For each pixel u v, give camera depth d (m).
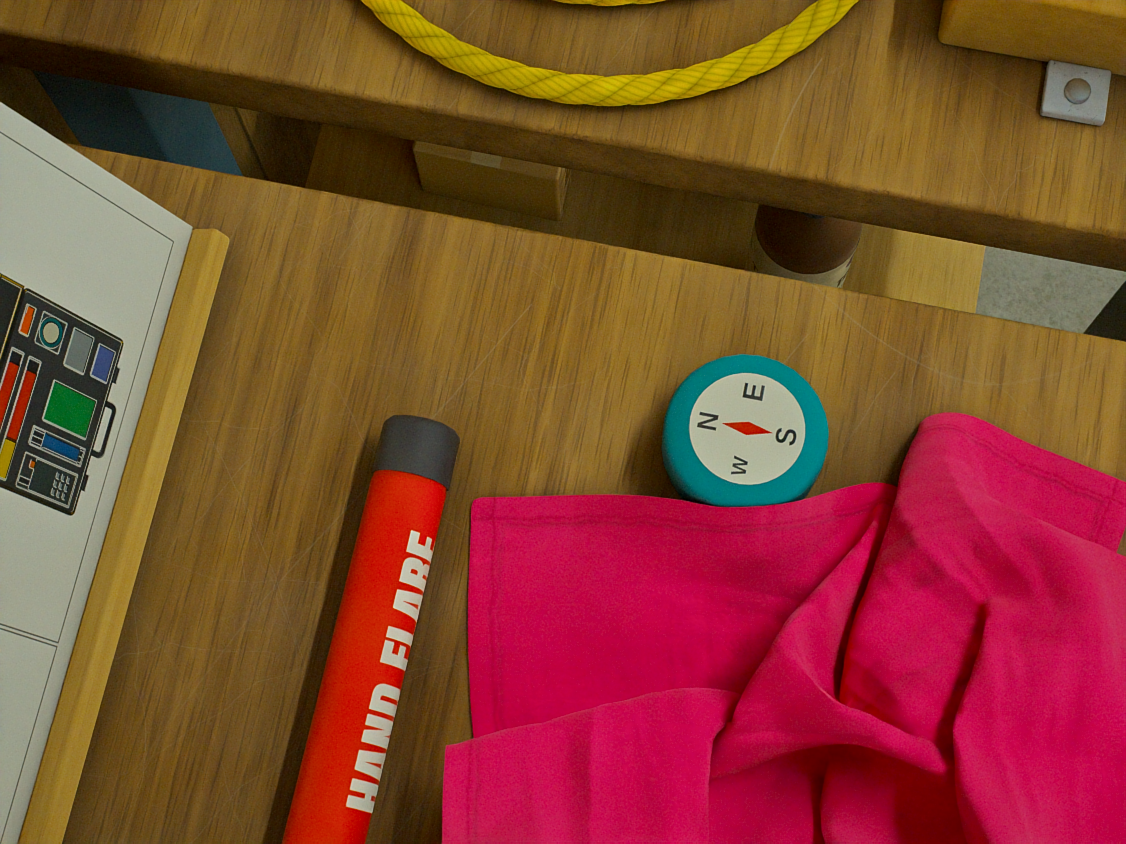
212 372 0.655
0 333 0.580
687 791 0.577
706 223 1.355
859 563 0.608
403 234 0.669
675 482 0.626
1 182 0.578
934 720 0.578
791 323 0.657
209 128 0.955
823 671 0.600
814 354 0.653
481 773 0.582
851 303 0.658
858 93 0.682
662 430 0.646
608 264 0.664
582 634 0.624
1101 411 0.646
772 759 0.605
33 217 0.590
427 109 0.684
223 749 0.617
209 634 0.628
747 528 0.614
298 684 0.622
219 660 0.625
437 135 0.705
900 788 0.588
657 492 0.640
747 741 0.584
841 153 0.675
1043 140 0.676
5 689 0.588
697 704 0.590
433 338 0.657
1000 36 0.671
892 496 0.632
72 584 0.611
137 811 0.611
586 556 0.631
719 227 1.354
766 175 0.677
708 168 0.682
